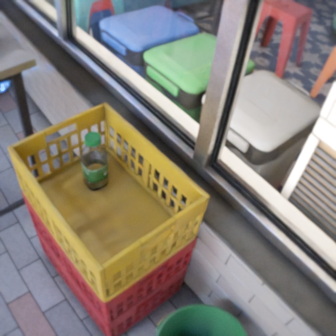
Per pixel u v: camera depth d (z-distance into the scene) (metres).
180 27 1.540
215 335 1.089
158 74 1.336
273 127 1.128
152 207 1.047
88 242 0.946
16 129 1.762
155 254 0.865
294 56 2.591
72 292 1.219
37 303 1.184
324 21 3.204
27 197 0.999
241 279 0.978
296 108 1.212
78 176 1.096
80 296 1.133
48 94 1.657
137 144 1.001
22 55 0.918
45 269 1.278
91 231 0.970
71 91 1.394
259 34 2.773
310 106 1.237
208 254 1.068
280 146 1.152
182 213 0.818
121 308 1.015
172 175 0.930
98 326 1.141
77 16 1.721
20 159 0.875
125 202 1.049
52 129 0.966
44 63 1.525
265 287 0.899
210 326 1.074
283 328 0.911
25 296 1.194
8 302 1.168
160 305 1.237
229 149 1.230
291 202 1.084
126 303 0.956
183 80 1.266
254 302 0.975
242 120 1.142
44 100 1.753
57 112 1.655
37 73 1.677
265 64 2.446
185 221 0.852
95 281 0.796
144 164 1.031
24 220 1.410
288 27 2.086
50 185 1.061
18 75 0.947
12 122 1.795
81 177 1.095
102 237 0.962
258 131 1.112
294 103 1.231
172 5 2.780
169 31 1.505
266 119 1.149
